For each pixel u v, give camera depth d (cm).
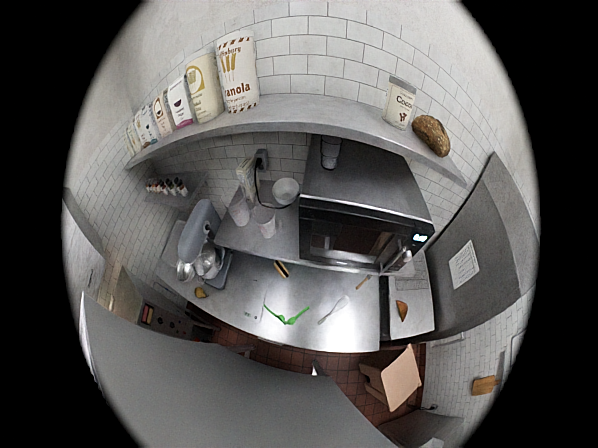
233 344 143.7
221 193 103.2
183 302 142.2
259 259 110.3
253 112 36.9
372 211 36.5
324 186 40.8
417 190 42.1
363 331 81.6
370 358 125.2
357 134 30.1
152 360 14.5
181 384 16.3
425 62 22.9
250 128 33.3
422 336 80.8
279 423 19.7
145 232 84.4
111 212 38.4
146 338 20.1
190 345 45.4
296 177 82.9
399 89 26.5
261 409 24.3
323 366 134.3
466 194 52.2
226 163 81.8
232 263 107.8
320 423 21.3
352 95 46.1
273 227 69.3
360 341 78.2
